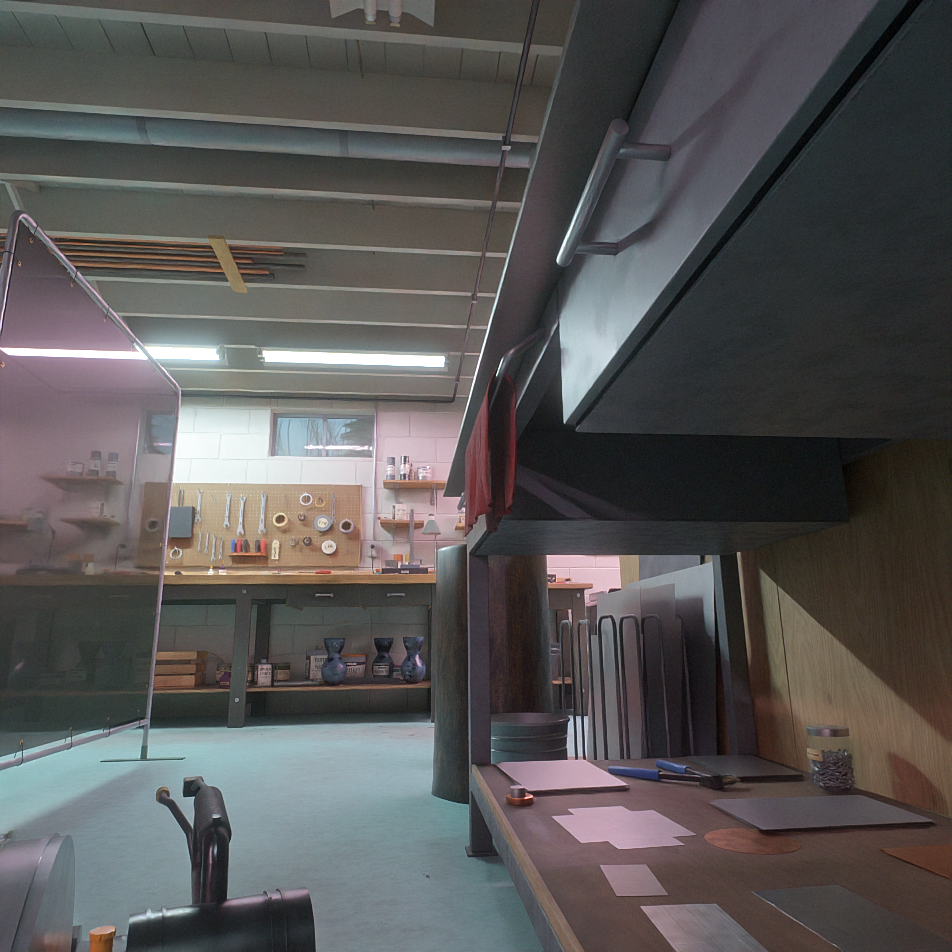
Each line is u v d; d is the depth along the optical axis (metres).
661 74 0.447
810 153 0.308
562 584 4.556
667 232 0.433
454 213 3.407
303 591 4.267
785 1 0.300
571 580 5.155
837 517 1.313
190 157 2.871
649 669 2.225
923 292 0.435
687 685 1.976
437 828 1.812
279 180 2.891
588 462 1.285
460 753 2.128
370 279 3.716
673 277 0.424
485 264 3.814
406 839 1.715
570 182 0.593
